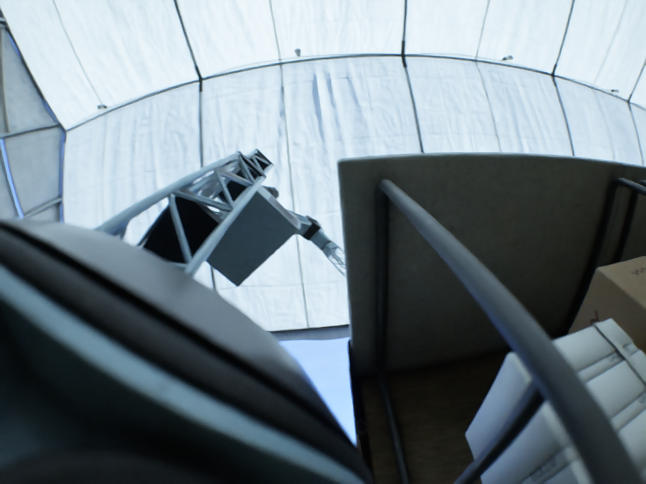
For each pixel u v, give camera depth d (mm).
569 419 90
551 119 2214
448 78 2231
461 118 2254
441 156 543
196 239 518
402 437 644
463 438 601
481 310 748
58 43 1422
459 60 2212
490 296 183
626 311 251
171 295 139
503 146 2219
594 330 233
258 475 117
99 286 107
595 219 613
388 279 681
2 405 58
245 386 114
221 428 91
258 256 992
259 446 98
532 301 747
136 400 83
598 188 566
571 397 96
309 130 2233
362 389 812
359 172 557
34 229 104
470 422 639
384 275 646
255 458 104
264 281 2385
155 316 119
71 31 1378
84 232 152
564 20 1547
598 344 214
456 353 832
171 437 97
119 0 1341
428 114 2270
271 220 930
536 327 142
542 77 2186
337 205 2269
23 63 1349
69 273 89
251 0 1683
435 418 677
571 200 586
